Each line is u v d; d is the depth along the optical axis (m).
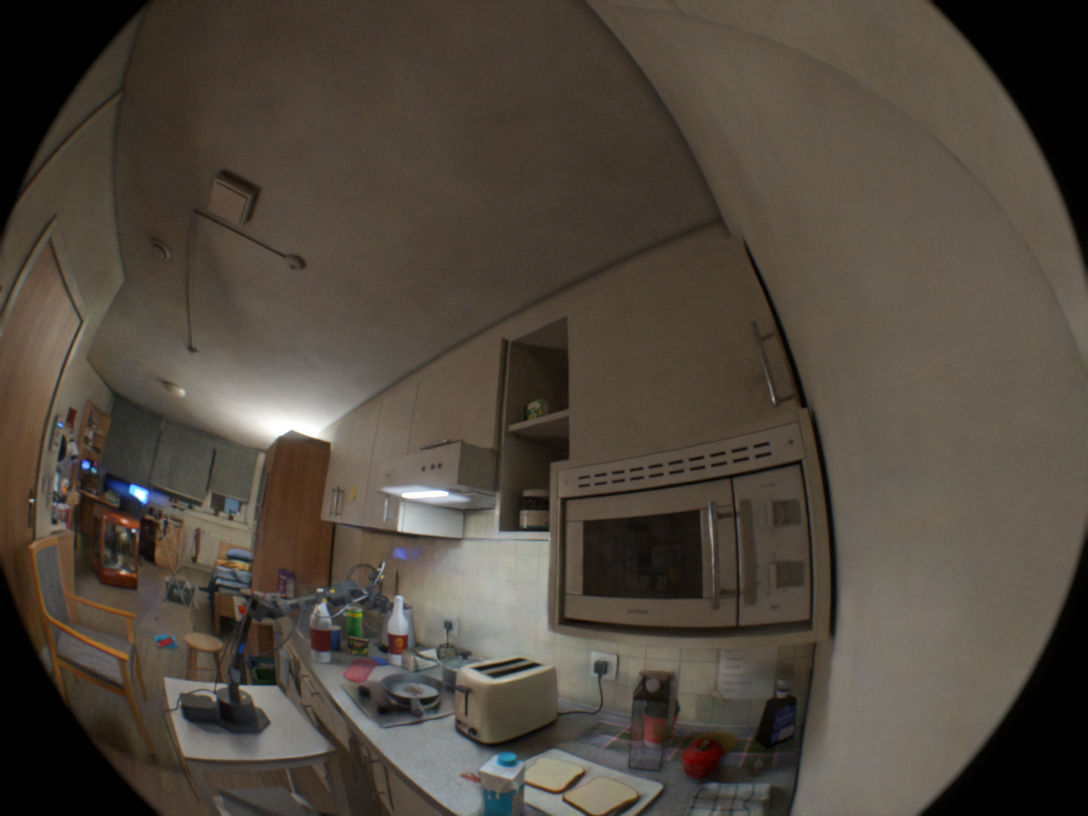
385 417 1.514
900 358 0.093
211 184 0.726
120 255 0.777
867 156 0.057
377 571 1.045
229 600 2.020
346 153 0.803
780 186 0.182
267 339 1.777
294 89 0.534
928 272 0.052
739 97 0.144
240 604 1.406
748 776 0.284
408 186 0.965
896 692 0.058
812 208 0.140
